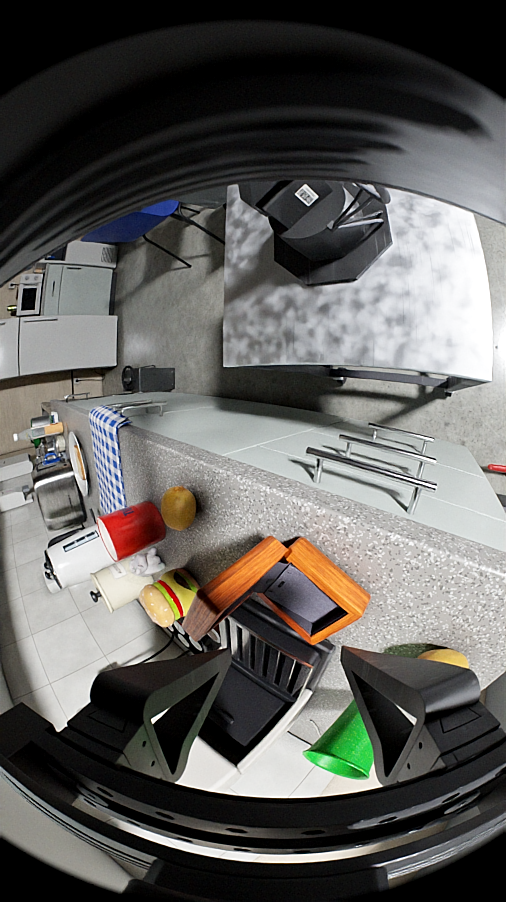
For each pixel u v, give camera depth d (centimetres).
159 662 7.3
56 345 175.0
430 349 25.3
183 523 29.4
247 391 135.3
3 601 54.6
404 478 24.6
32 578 69.8
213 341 142.2
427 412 80.4
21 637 45.7
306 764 27.8
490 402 62.4
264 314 40.0
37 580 69.7
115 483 50.2
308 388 111.9
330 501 21.4
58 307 173.7
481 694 31.2
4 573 66.4
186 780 9.2
